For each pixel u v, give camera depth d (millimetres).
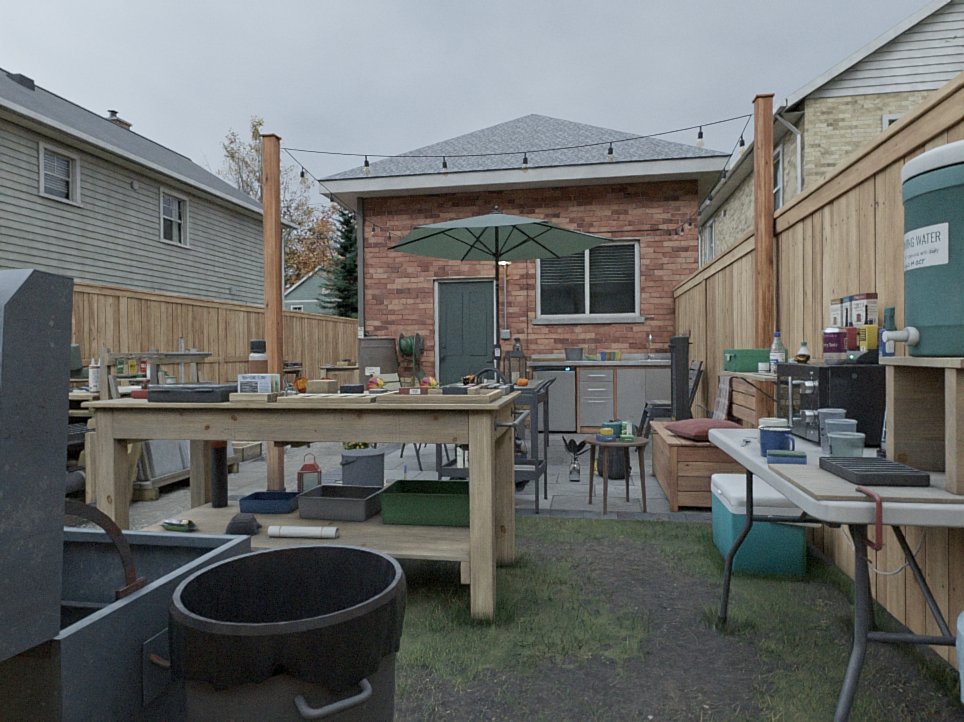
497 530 3048
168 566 1712
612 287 9484
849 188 2648
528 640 2233
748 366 3236
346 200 9046
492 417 2435
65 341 1077
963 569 1881
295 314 14118
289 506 3094
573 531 3577
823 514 1257
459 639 2240
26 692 1085
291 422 2540
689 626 2339
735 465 3934
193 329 10507
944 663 1984
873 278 2459
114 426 2683
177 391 2613
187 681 1145
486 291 8698
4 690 1093
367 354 8310
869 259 2493
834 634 2260
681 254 8153
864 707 1761
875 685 1916
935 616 1365
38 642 1020
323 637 1089
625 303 9453
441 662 2085
